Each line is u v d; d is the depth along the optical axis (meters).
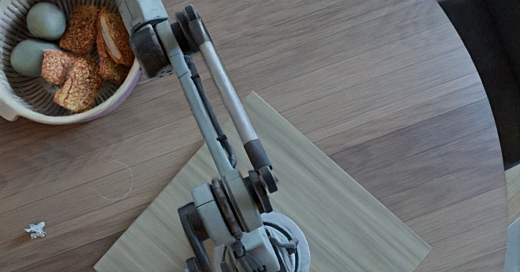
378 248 1.037
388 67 1.095
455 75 1.091
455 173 1.068
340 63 1.098
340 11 1.111
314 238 1.041
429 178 1.068
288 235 0.943
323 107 1.088
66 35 1.068
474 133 1.076
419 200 1.063
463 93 1.086
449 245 1.052
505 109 1.380
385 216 1.044
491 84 1.388
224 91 0.660
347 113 1.086
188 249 1.043
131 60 1.045
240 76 1.098
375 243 1.038
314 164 1.058
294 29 1.108
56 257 1.062
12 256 1.064
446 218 1.058
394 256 1.035
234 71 1.100
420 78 1.091
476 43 1.401
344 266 1.034
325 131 1.082
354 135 1.080
